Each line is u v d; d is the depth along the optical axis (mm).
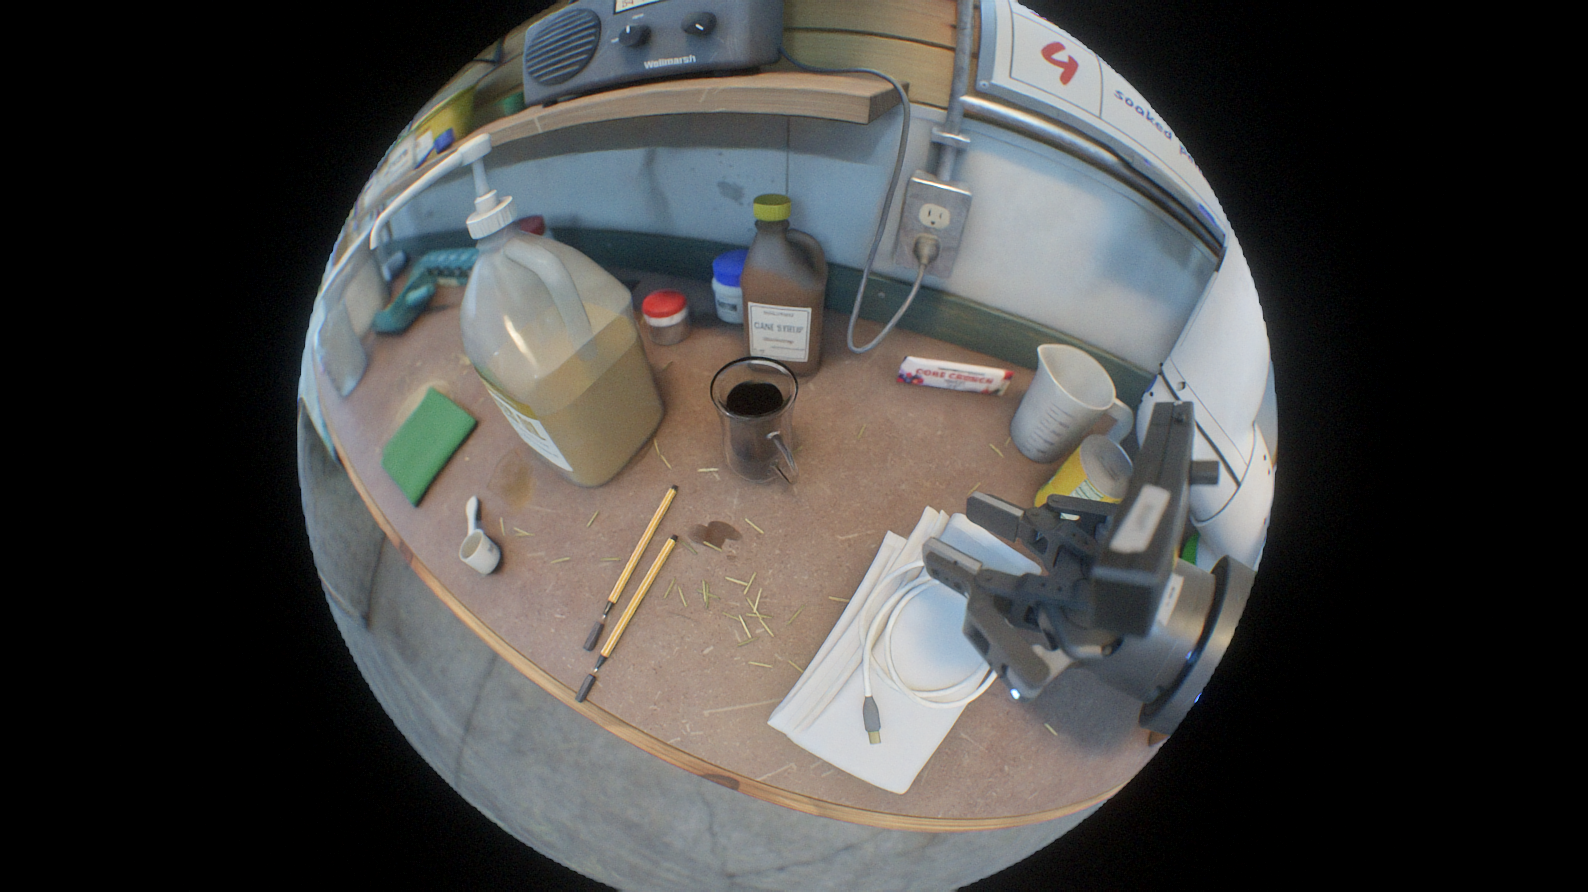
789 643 337
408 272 814
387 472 417
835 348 562
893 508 419
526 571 362
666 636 337
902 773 243
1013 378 539
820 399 506
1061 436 402
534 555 374
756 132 441
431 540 368
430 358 562
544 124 269
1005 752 262
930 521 358
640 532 397
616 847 655
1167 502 99
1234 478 185
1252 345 140
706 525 405
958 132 343
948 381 505
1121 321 435
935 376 502
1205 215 197
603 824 713
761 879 632
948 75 307
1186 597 109
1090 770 220
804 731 266
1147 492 110
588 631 333
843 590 367
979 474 444
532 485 423
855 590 367
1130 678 117
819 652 314
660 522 405
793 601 361
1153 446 128
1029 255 438
